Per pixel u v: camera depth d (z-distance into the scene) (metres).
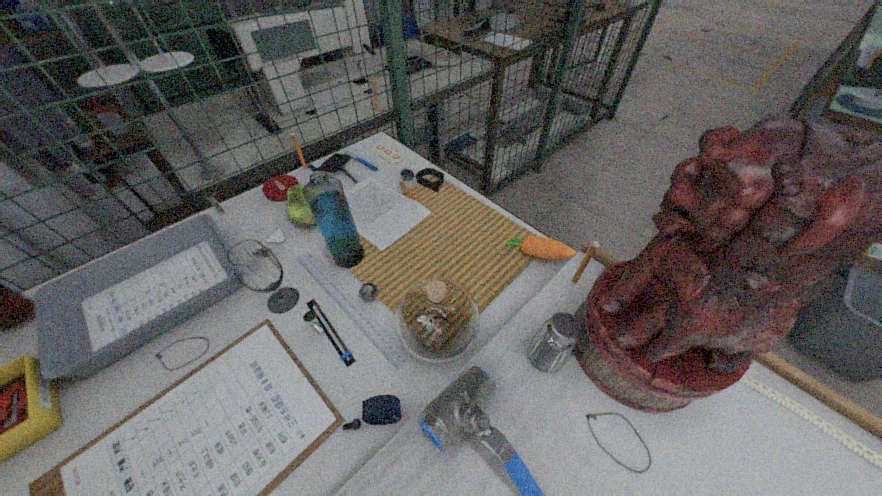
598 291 0.390
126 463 0.394
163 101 0.621
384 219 0.682
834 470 0.349
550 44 1.427
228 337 0.509
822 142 0.187
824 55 3.569
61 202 0.879
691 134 2.408
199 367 0.474
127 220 1.306
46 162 0.703
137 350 0.494
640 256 0.319
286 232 0.661
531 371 0.422
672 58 3.457
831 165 0.183
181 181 0.820
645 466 0.353
